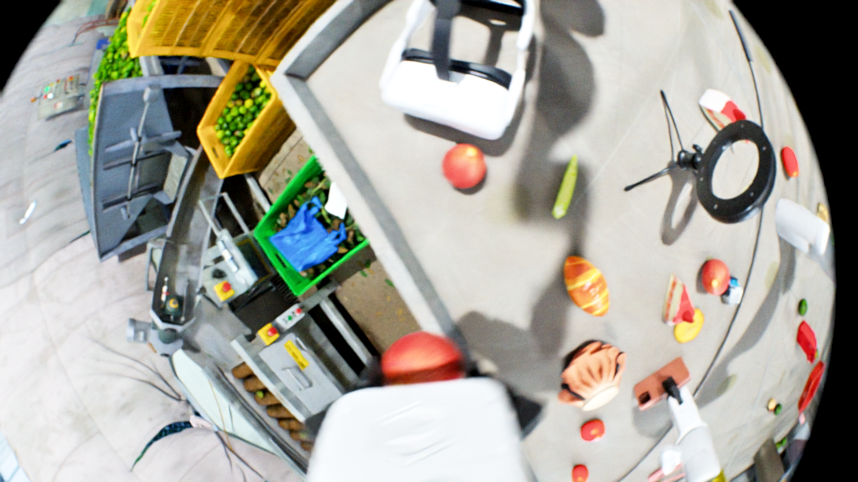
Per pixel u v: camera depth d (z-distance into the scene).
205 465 1.559
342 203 1.090
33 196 0.693
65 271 1.070
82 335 1.119
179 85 0.782
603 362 0.387
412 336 0.234
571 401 0.450
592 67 0.267
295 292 1.349
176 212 0.984
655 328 0.396
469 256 0.509
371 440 0.117
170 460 1.340
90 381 1.059
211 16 0.438
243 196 1.632
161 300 0.871
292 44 0.846
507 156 0.403
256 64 0.872
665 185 0.293
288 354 1.175
